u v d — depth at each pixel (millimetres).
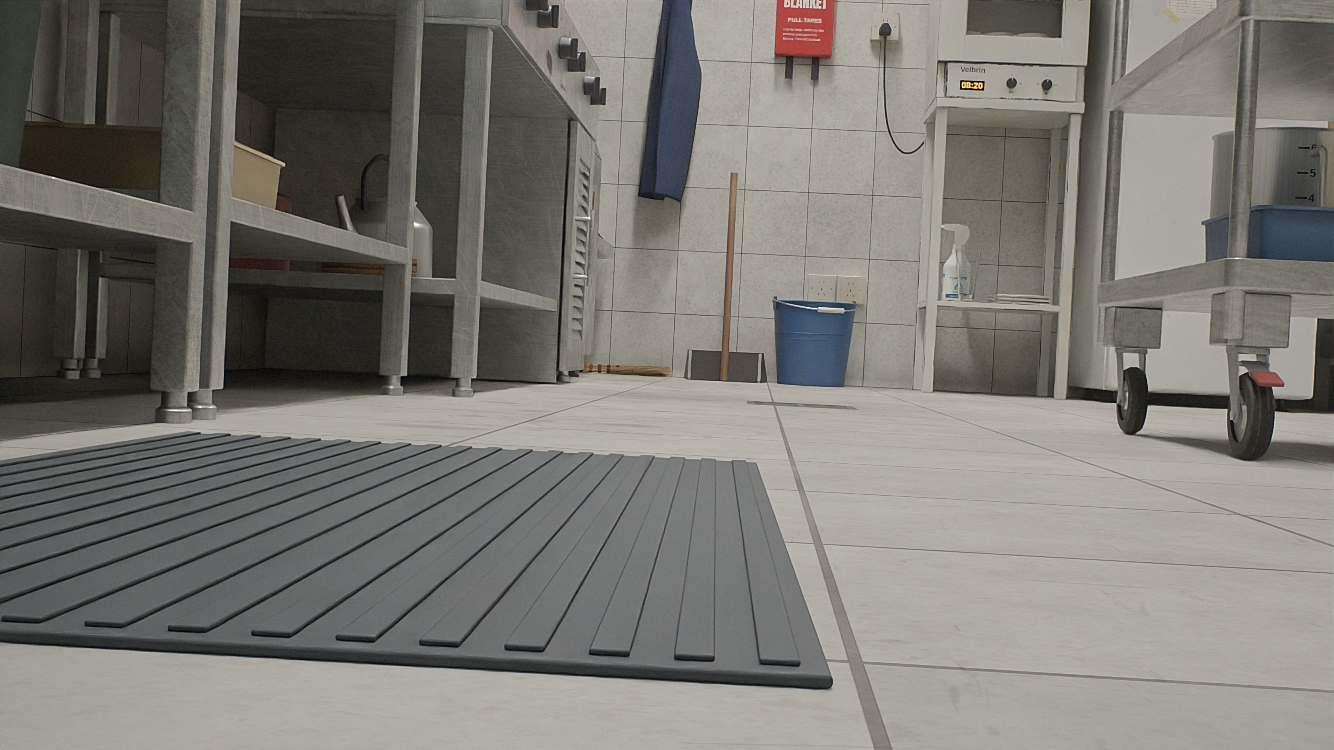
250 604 505
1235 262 1734
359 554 640
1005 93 4472
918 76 4878
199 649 451
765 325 4917
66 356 2407
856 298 4865
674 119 4828
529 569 622
